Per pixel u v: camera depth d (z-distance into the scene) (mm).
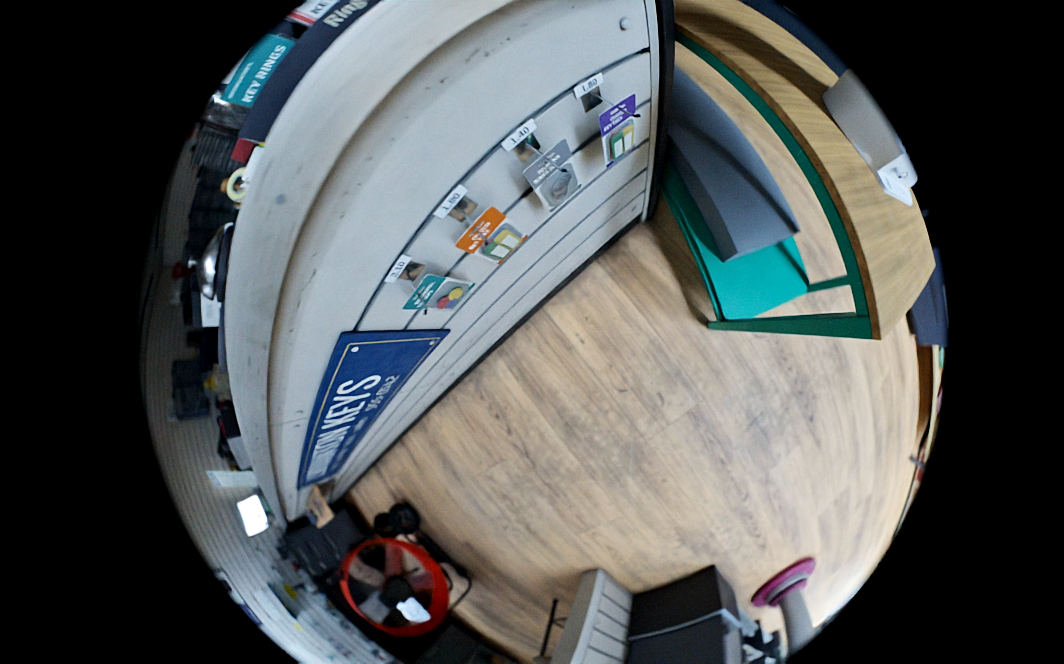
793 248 446
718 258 537
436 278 277
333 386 332
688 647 258
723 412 663
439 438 1040
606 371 793
